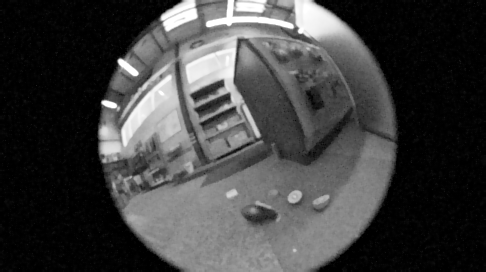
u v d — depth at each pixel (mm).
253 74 539
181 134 2299
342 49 127
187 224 277
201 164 2238
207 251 116
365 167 131
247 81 683
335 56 227
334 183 223
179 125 2282
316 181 309
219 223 289
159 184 1672
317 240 73
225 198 511
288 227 175
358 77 150
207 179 1042
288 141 552
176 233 182
